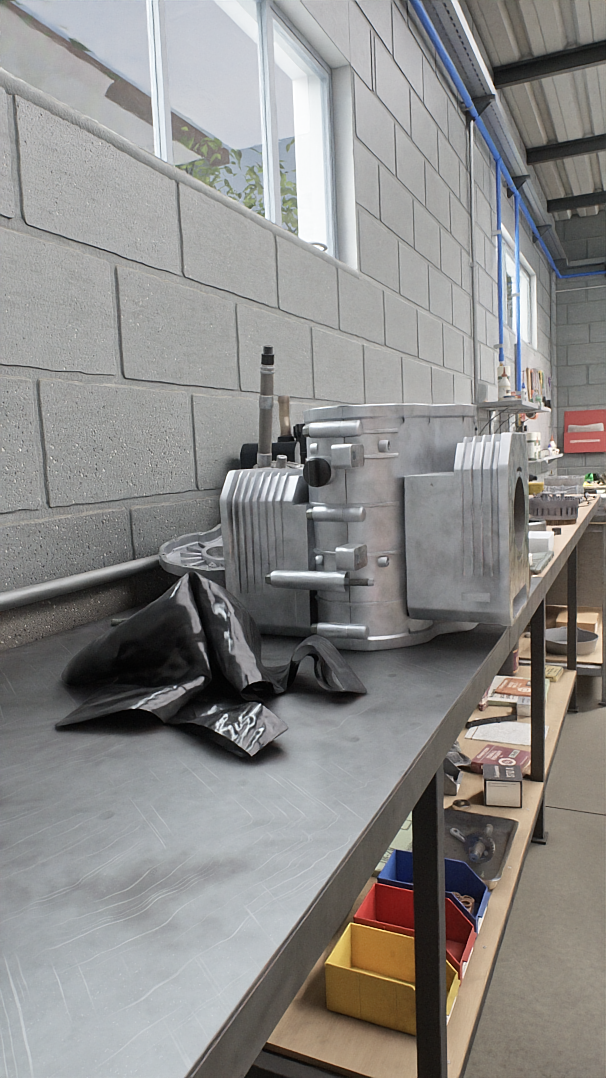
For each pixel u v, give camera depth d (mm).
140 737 660
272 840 474
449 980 1398
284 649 937
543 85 4375
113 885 430
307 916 402
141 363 1261
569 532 1975
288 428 1590
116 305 1204
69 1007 333
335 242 2204
